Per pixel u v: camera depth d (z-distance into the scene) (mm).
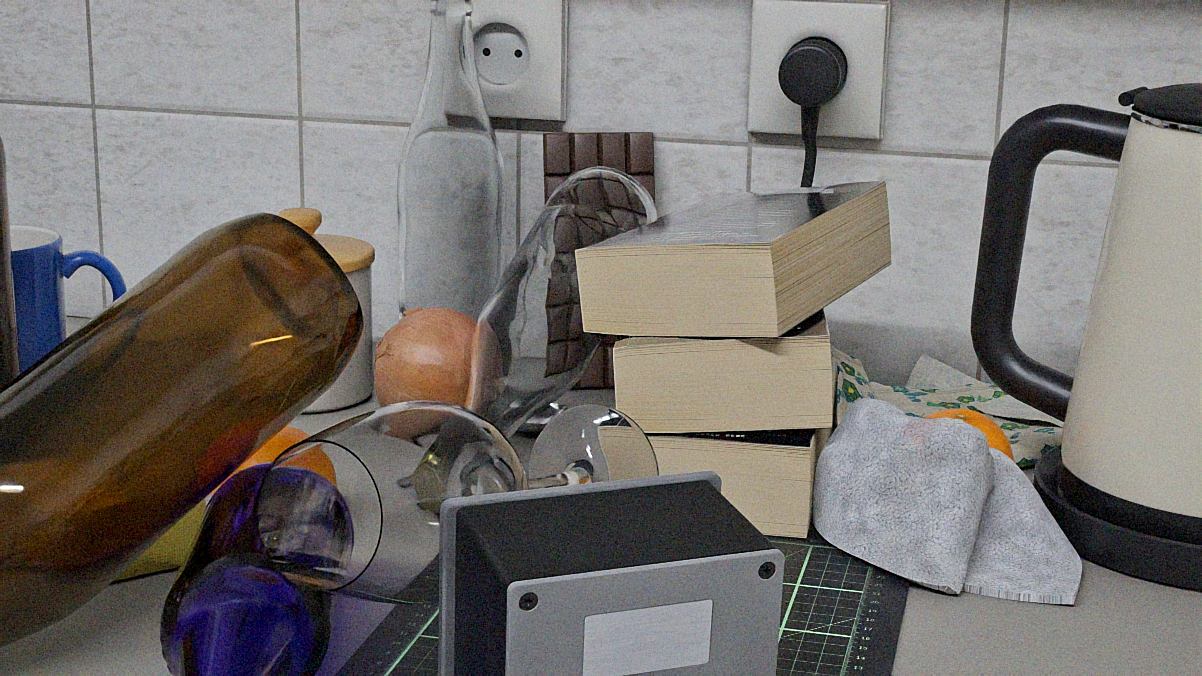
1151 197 855
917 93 1104
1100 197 1095
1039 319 1123
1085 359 904
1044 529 878
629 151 1141
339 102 1194
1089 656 781
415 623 795
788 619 807
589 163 1136
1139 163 864
